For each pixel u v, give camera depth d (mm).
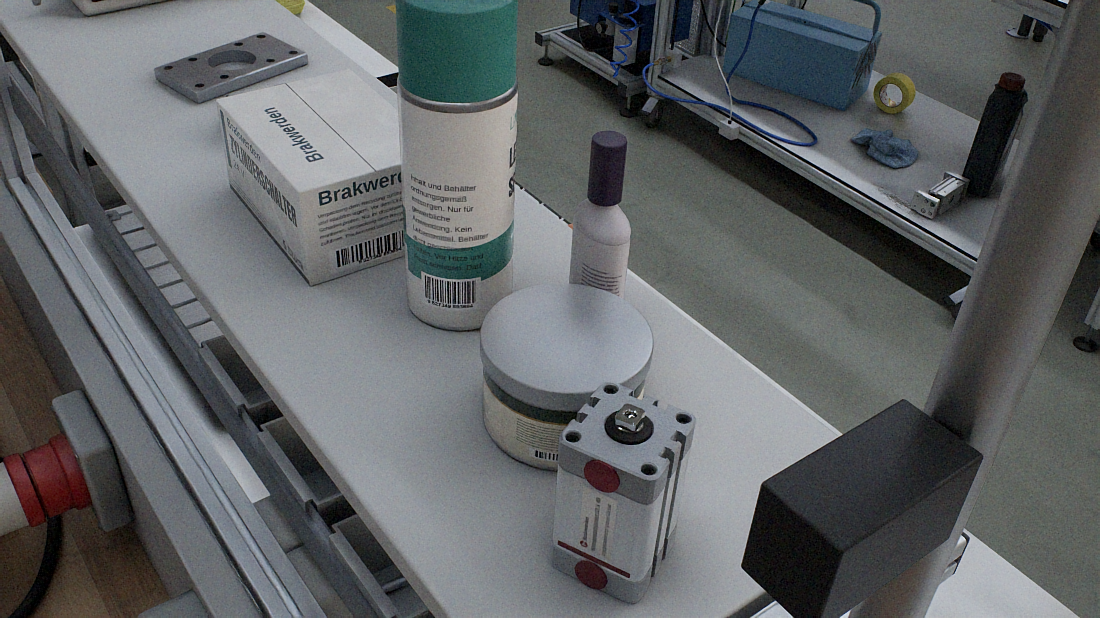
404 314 640
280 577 892
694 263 3012
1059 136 199
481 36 518
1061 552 2218
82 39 934
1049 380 2670
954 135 3292
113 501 939
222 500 973
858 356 2712
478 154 557
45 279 1061
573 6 3838
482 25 515
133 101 844
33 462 914
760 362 2674
